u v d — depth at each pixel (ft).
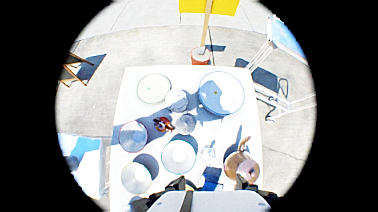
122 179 1.154
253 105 1.605
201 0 1.837
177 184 0.411
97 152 1.343
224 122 1.537
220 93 1.595
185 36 5.182
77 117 4.020
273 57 4.890
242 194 0.248
